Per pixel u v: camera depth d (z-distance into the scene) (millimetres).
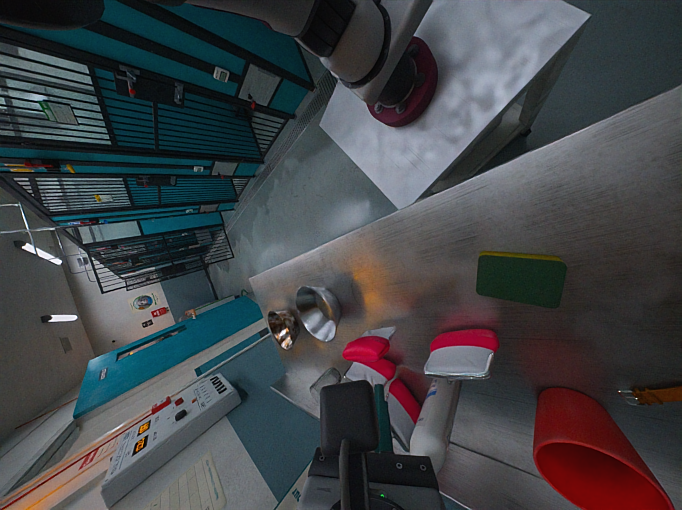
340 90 553
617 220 195
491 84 343
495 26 319
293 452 551
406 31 271
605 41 615
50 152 1121
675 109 157
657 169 171
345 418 73
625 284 202
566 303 239
